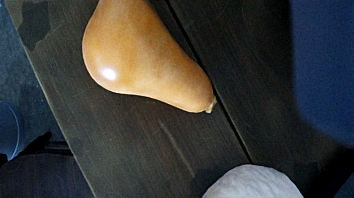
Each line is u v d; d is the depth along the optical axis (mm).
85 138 231
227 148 238
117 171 232
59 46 232
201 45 240
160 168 234
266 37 243
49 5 233
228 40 241
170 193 234
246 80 241
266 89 242
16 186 533
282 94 243
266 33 244
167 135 235
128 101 234
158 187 233
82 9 234
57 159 534
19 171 530
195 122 237
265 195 157
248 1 244
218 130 238
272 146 240
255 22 243
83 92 232
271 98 242
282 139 241
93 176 230
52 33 232
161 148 234
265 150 240
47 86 230
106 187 230
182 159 235
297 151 242
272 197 155
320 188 228
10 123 863
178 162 235
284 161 241
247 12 243
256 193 158
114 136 232
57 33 232
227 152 238
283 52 244
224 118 239
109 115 233
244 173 175
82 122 231
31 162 530
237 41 242
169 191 234
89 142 231
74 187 542
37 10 232
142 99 235
